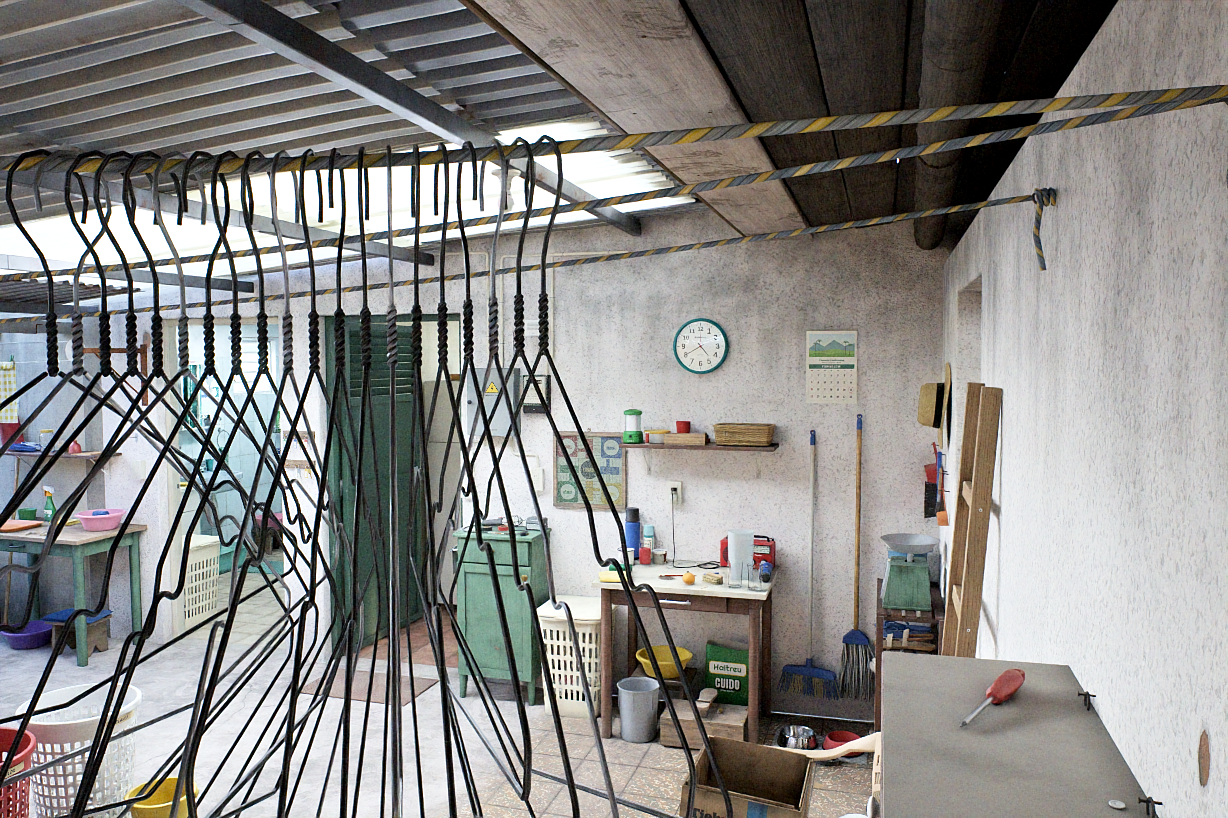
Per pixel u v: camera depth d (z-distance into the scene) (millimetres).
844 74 1970
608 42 1631
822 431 4436
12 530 5369
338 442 5373
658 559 4561
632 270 4667
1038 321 1623
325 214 3828
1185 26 824
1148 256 944
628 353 4695
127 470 5654
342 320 449
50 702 3455
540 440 4856
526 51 1708
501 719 501
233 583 366
